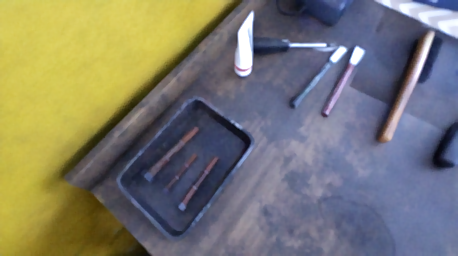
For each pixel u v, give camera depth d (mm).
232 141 458
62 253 560
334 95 480
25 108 301
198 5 460
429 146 447
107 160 420
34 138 334
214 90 507
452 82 500
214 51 511
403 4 588
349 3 556
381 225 396
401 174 428
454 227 392
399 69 516
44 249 495
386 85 501
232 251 387
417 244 384
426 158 438
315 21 576
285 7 596
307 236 393
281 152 450
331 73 516
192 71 484
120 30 350
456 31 551
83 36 310
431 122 466
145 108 426
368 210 406
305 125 470
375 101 487
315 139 458
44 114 326
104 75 372
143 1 354
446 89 494
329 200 414
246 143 447
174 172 437
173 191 424
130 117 419
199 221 406
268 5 601
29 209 400
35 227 437
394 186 420
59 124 355
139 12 359
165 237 397
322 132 463
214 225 403
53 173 399
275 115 480
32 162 354
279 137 462
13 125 300
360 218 401
